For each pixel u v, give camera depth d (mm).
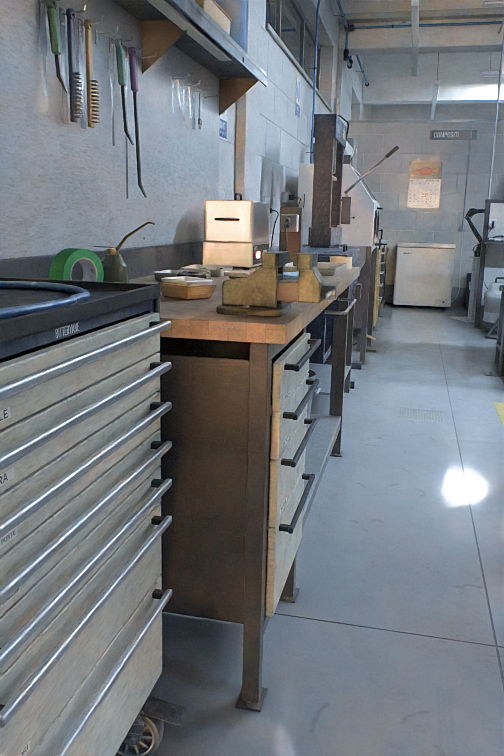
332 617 1979
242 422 1513
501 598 2101
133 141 2254
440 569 2268
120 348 1026
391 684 1698
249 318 1459
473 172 9158
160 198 2527
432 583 2179
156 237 2516
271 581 1587
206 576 1615
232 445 1530
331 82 7598
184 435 1551
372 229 5247
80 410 929
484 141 9049
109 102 2062
